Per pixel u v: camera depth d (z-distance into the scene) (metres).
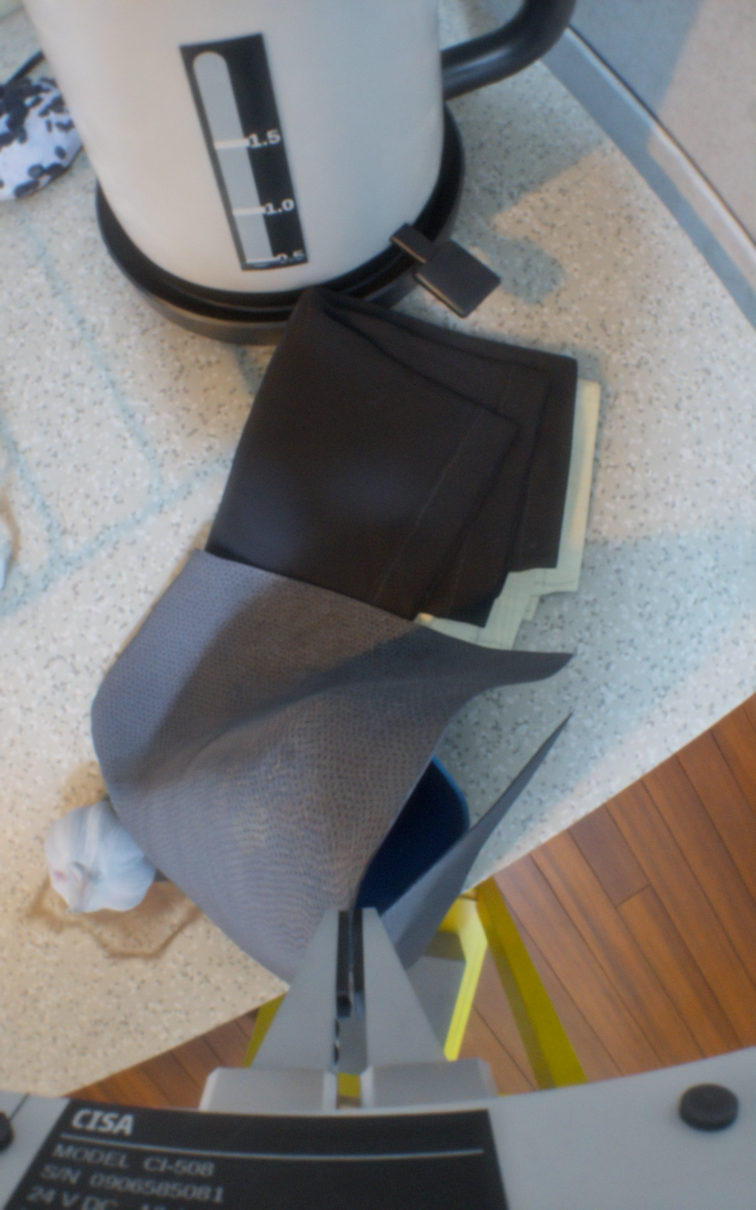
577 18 0.313
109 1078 1.161
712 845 1.205
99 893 0.253
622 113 0.341
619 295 0.308
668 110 0.308
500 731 0.299
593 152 0.312
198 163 0.192
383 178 0.228
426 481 0.285
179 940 0.292
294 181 0.207
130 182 0.211
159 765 0.261
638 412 0.306
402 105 0.200
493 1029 1.183
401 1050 0.083
